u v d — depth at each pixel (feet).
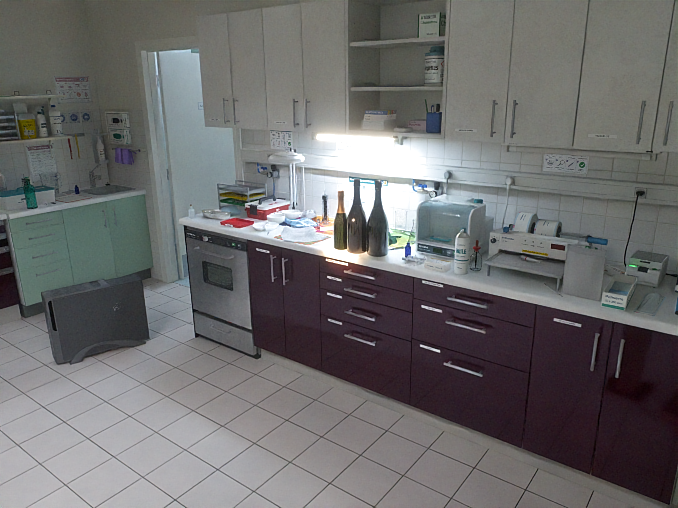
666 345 6.693
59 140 15.776
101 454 8.916
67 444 9.177
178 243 16.504
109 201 15.319
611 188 8.256
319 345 10.446
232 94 11.405
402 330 9.132
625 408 7.188
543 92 7.636
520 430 8.231
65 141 15.917
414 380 9.239
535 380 7.877
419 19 8.670
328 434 9.335
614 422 7.324
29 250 13.805
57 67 15.410
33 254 13.901
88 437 9.353
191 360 11.911
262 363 11.739
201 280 12.234
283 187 12.662
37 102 15.144
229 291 11.711
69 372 11.488
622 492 7.701
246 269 11.185
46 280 14.280
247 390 10.713
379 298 9.263
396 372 9.438
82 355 11.935
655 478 7.175
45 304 11.292
